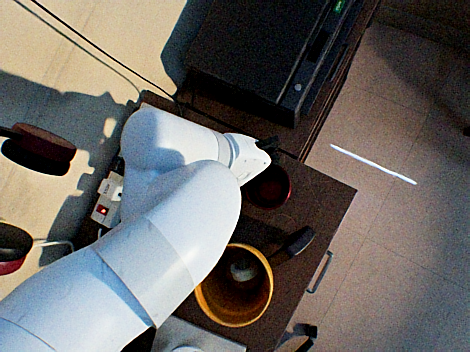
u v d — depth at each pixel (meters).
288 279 0.593
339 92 1.260
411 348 1.189
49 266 0.192
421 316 1.191
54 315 0.165
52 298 0.171
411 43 1.291
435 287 1.189
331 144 1.331
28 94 0.462
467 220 1.185
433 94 1.254
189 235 0.213
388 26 1.320
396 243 1.236
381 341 1.216
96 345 0.174
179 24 0.720
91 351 0.170
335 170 1.318
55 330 0.160
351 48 0.741
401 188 1.250
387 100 1.294
